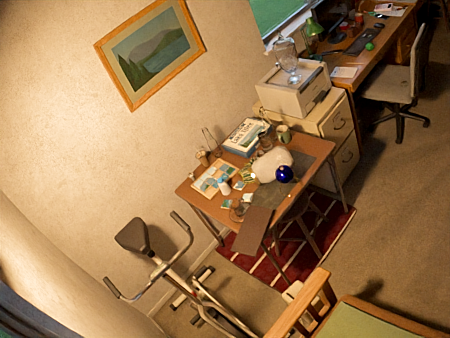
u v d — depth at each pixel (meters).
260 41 2.547
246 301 2.160
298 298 1.517
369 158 2.866
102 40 1.601
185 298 2.247
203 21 2.114
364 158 2.882
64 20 1.413
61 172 1.554
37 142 1.417
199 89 2.213
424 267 1.996
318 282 1.559
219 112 2.388
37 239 1.288
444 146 2.709
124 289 1.973
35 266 0.963
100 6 1.556
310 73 2.386
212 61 2.246
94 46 1.572
